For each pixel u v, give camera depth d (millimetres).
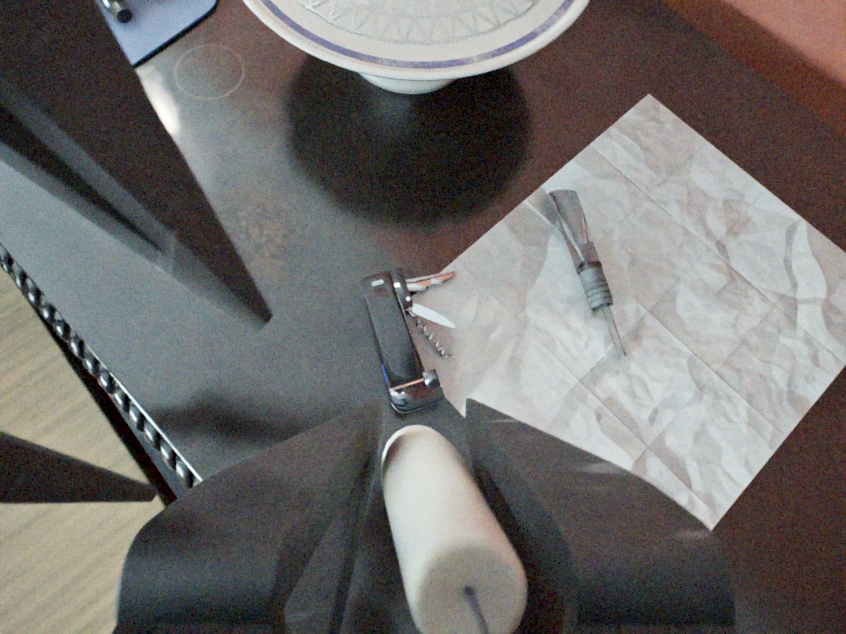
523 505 89
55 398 524
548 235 467
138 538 69
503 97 510
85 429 516
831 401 434
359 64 371
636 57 534
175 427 400
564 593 71
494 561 68
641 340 441
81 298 426
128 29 506
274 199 463
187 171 74
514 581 68
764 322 452
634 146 501
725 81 531
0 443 60
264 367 417
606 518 74
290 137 483
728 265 467
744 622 380
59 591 473
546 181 484
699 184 491
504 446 104
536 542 82
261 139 481
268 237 452
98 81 67
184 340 420
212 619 66
